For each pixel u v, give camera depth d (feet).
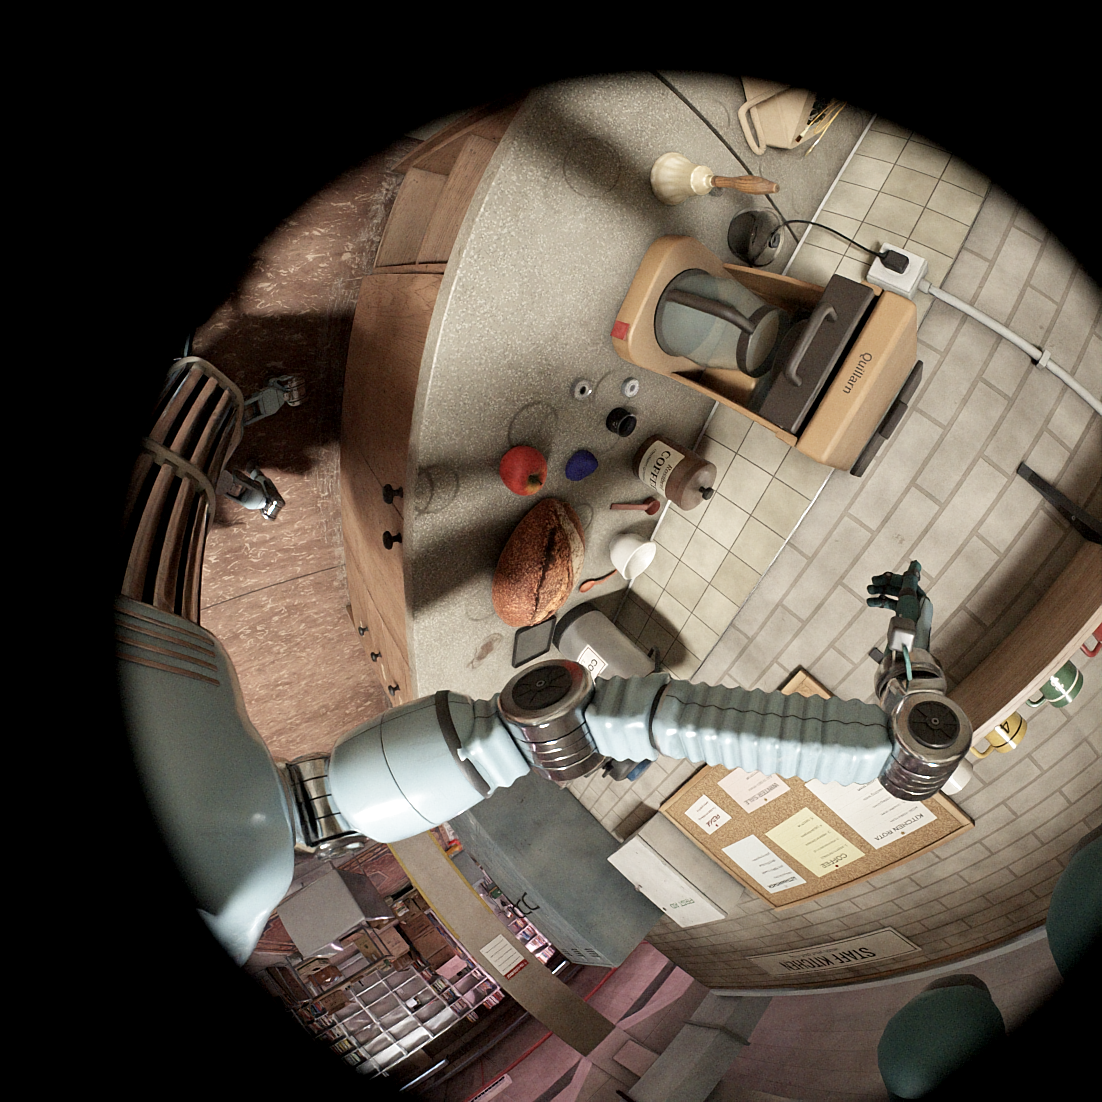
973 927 2.245
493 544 1.865
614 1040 6.031
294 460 2.537
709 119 0.706
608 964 3.960
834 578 2.428
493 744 0.987
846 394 1.047
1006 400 1.423
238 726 0.593
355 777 0.805
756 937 4.197
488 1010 16.612
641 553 2.892
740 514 2.661
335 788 0.778
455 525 1.589
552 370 1.402
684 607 3.208
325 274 1.579
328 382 2.349
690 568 3.055
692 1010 7.359
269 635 3.271
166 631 0.469
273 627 3.280
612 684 1.100
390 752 0.865
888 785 0.822
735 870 3.876
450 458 1.339
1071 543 1.417
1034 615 1.595
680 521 2.973
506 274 0.935
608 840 5.244
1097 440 1.119
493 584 1.955
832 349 0.980
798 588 2.604
